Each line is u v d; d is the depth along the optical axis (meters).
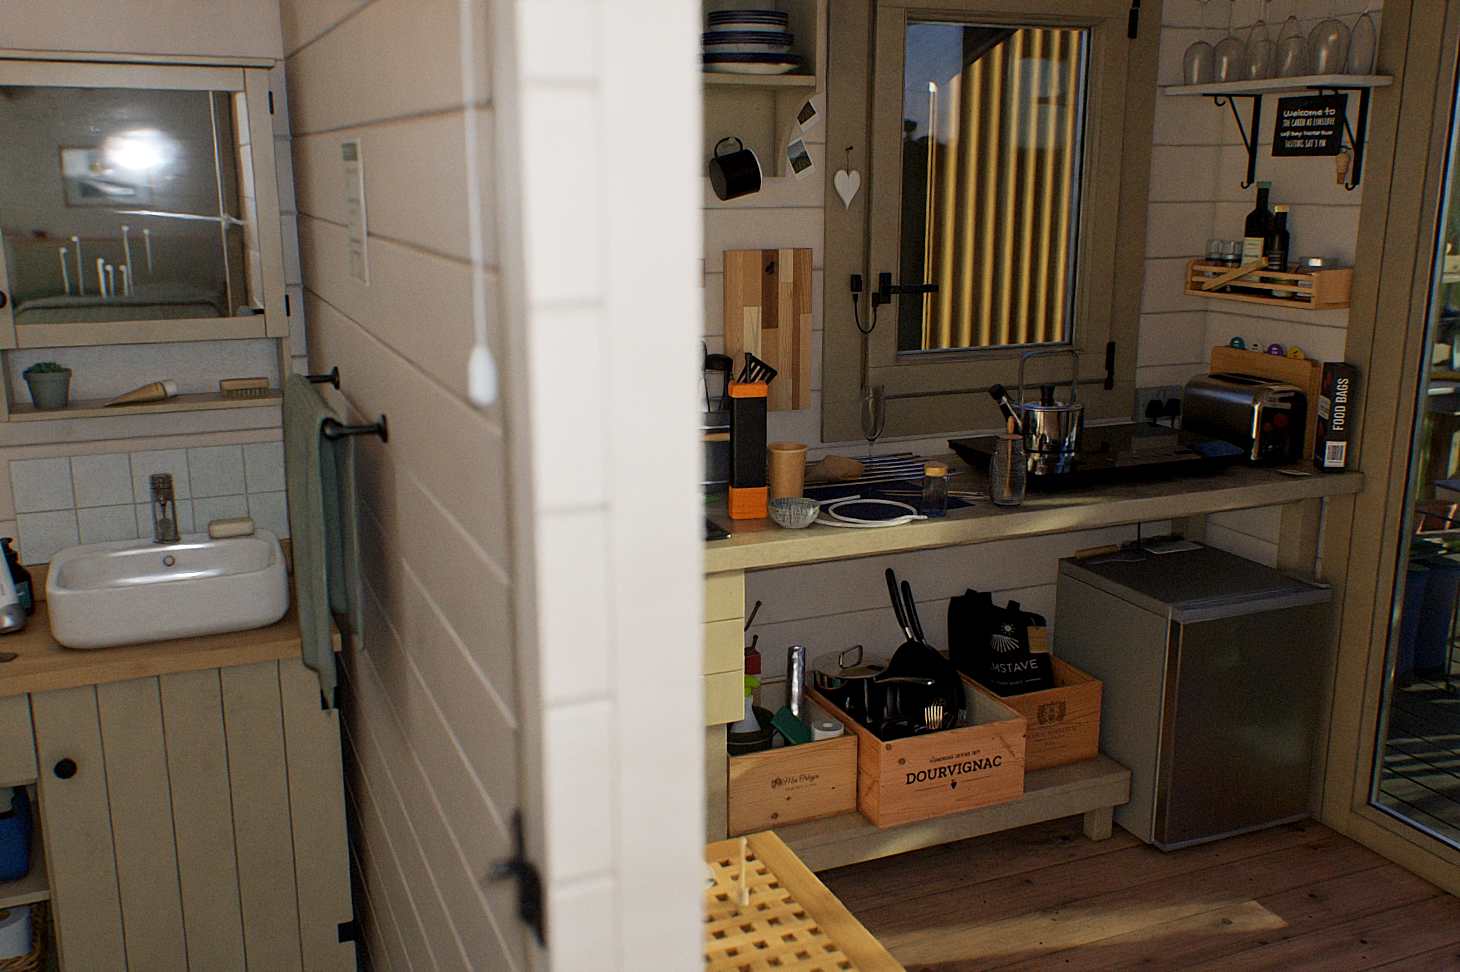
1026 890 3.090
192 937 2.473
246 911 2.502
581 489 0.939
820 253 3.145
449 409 1.446
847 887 3.099
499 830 1.408
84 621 2.337
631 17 0.882
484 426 1.298
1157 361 3.607
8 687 2.244
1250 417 3.225
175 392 2.573
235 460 2.721
